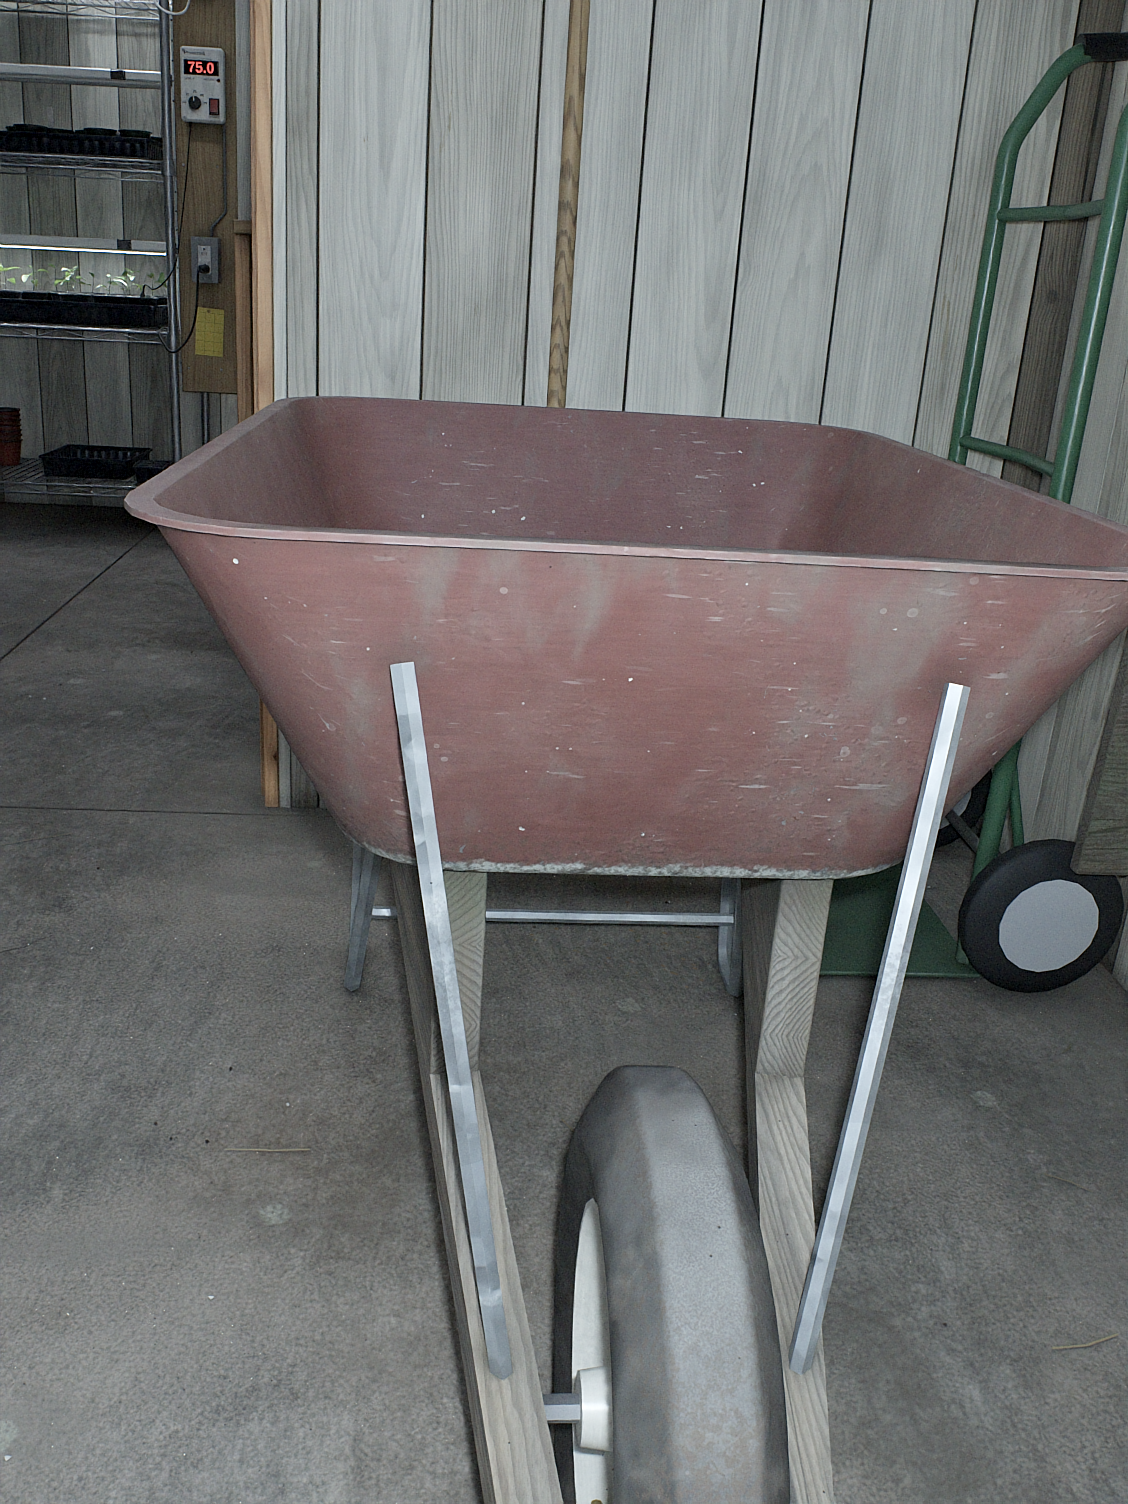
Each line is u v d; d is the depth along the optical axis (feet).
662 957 5.158
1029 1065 4.577
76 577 10.440
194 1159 3.816
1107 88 5.409
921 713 2.340
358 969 4.649
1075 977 5.029
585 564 2.081
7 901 5.235
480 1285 2.252
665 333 5.646
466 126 5.286
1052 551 2.775
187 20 10.563
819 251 5.569
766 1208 2.601
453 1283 2.521
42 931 5.026
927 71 5.337
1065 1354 3.296
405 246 5.437
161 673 8.200
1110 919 4.920
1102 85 5.403
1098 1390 3.187
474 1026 2.789
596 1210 2.359
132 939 5.017
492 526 4.290
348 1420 2.976
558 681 2.249
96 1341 3.141
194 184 11.025
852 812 2.514
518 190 5.390
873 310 5.676
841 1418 3.068
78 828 5.940
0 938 4.952
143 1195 3.652
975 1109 4.306
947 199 5.531
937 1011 4.892
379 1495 2.793
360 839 2.604
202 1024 4.495
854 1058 4.556
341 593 2.098
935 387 5.818
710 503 4.364
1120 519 5.280
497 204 5.404
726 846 2.565
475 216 5.415
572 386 5.699
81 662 8.313
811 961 2.783
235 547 2.045
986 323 5.264
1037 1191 3.917
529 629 2.167
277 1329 3.222
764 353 5.709
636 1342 1.873
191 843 5.870
